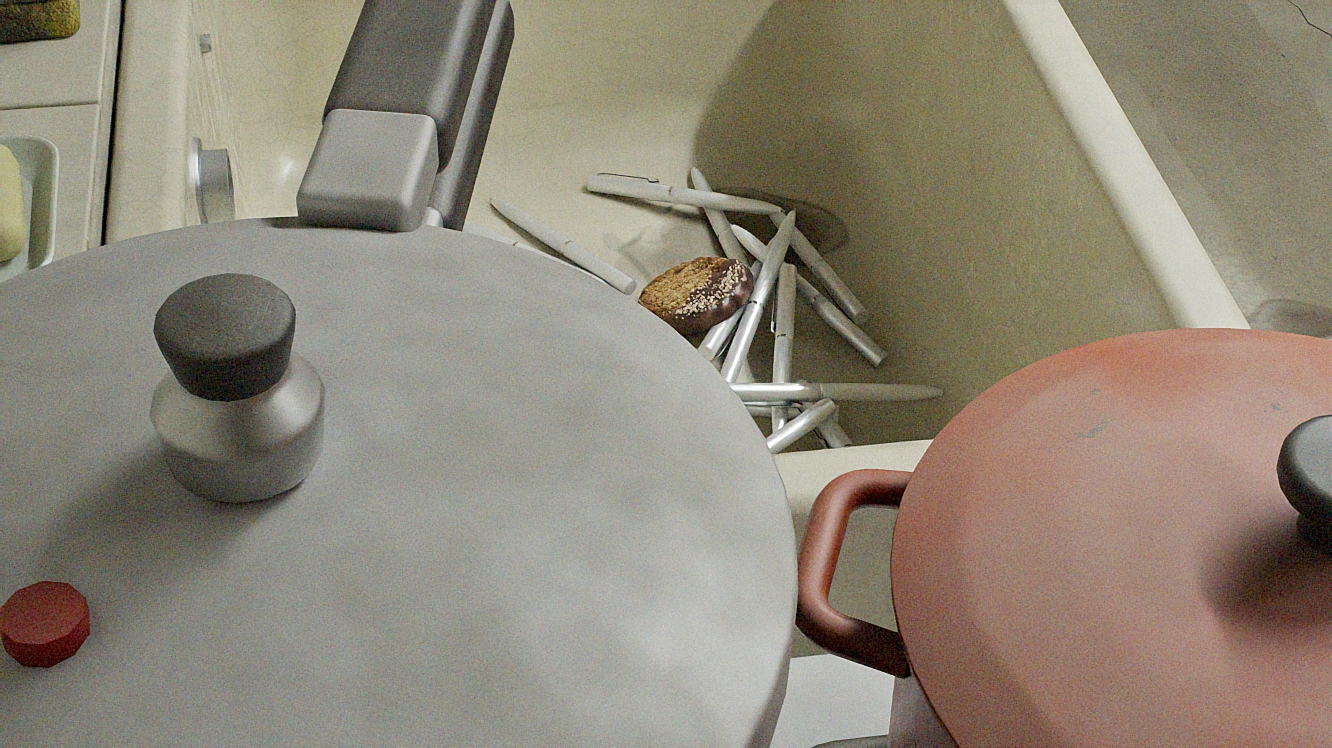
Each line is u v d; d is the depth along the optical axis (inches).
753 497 18.06
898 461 30.73
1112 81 102.33
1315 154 97.81
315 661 15.63
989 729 19.64
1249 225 93.25
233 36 47.88
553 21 50.06
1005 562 20.83
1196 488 21.17
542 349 18.74
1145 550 20.55
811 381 45.94
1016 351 42.02
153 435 17.25
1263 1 108.81
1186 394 22.54
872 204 50.63
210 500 16.66
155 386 17.80
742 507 17.86
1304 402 22.40
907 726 21.85
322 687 15.49
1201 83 102.37
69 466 17.04
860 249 49.62
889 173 50.47
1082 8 107.72
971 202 44.35
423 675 15.65
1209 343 23.81
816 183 51.80
